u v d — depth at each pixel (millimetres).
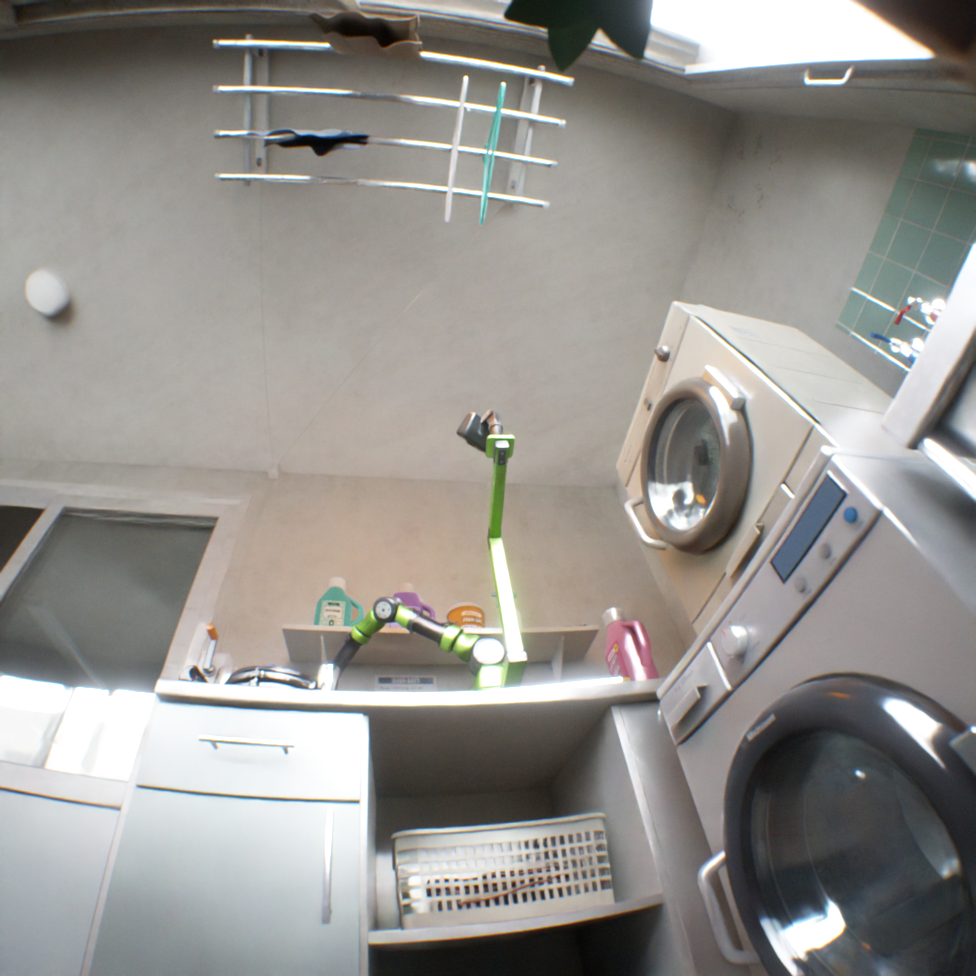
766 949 456
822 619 537
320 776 742
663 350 1090
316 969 508
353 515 2082
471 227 1679
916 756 344
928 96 617
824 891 505
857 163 1010
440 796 1222
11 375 1700
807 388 790
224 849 612
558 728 1004
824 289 1172
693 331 1002
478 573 1940
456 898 676
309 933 546
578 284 1858
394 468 2295
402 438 2199
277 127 1372
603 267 1824
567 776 1149
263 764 736
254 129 1362
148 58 1151
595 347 2036
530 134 1342
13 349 1635
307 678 942
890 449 657
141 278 1590
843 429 677
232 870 590
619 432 2325
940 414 475
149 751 700
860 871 582
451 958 895
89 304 1603
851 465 529
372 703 851
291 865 618
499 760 1088
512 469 2383
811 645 549
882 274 976
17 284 1485
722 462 826
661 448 1101
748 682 658
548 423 2246
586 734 1050
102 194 1377
